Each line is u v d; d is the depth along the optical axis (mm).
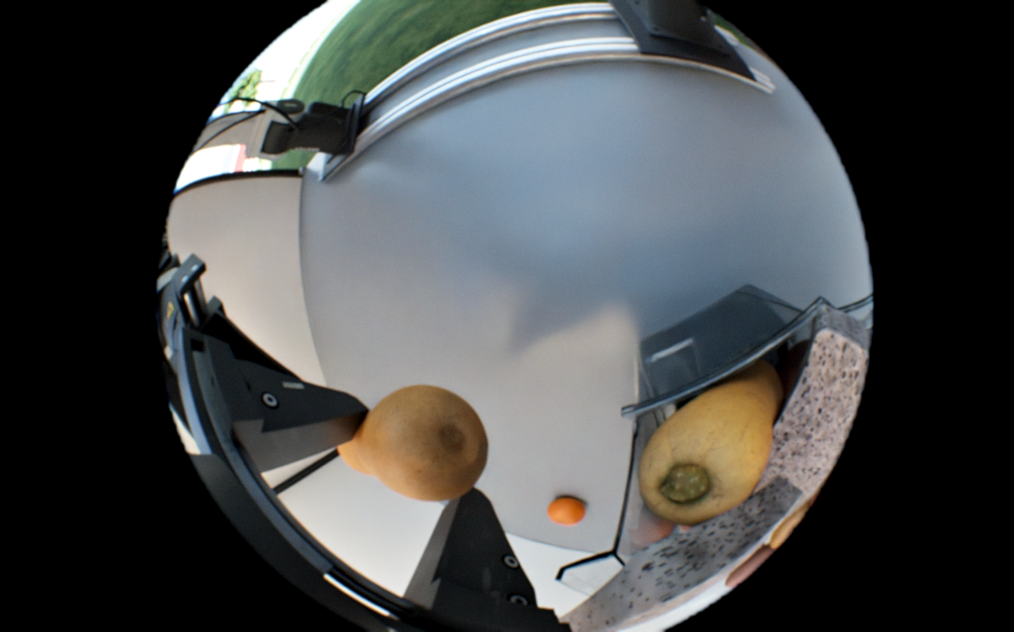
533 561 267
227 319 54
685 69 88
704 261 140
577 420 216
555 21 109
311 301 446
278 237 375
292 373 83
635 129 136
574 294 191
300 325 463
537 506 278
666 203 144
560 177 173
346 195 298
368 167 263
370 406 406
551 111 158
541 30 125
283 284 408
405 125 222
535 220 190
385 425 71
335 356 433
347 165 287
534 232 193
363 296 318
